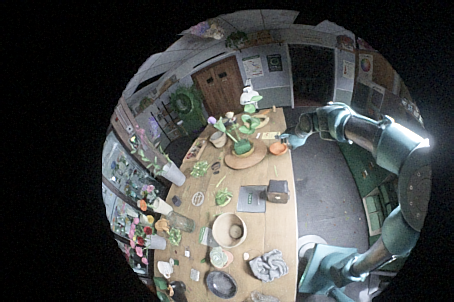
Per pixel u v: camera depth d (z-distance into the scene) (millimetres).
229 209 590
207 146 1023
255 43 1341
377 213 898
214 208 604
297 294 710
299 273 892
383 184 758
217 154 903
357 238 946
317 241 1053
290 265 374
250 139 877
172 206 659
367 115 949
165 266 309
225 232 487
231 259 395
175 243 458
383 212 861
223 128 623
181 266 378
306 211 1346
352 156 1379
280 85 2575
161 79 1556
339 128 192
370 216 938
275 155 772
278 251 419
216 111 3363
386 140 84
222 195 615
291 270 358
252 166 748
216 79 2366
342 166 1629
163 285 215
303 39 1212
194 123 3065
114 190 464
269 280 327
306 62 4068
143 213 1054
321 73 4484
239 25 655
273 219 522
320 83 4713
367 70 694
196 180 770
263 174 694
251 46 1492
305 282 358
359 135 146
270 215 537
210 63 1817
